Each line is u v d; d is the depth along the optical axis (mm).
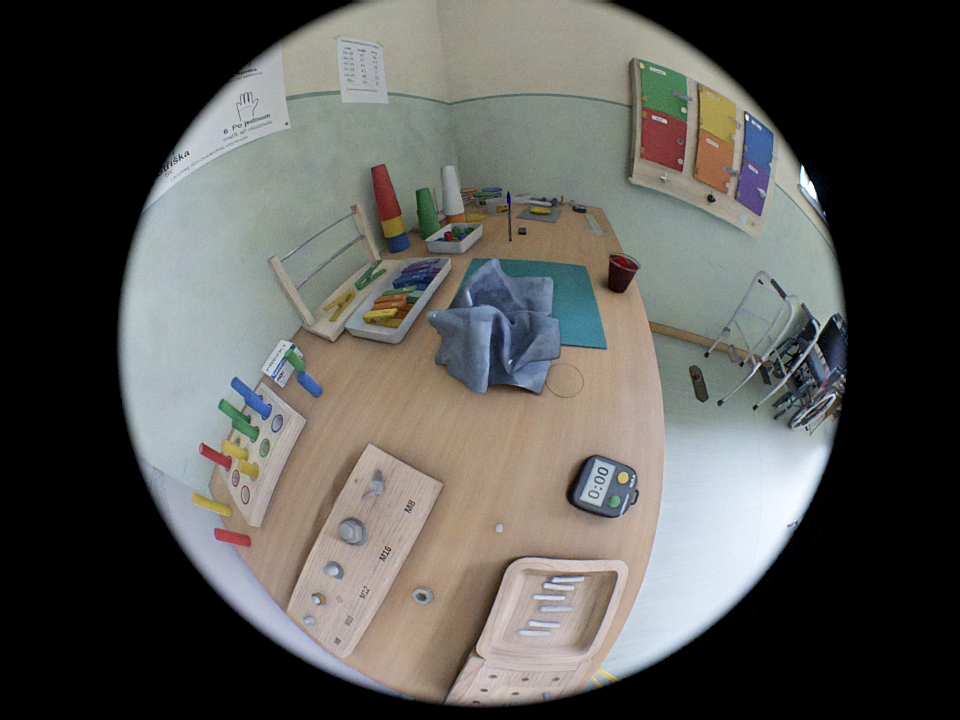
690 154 396
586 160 720
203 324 181
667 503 583
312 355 364
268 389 279
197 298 159
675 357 1099
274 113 129
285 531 143
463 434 253
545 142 721
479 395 287
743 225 434
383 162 520
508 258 520
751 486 385
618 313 365
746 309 742
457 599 117
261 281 306
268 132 152
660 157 487
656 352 1148
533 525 174
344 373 328
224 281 215
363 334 361
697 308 976
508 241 591
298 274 401
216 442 196
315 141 278
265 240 285
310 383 279
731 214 451
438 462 231
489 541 166
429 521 183
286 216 314
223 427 224
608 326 346
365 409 282
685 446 734
